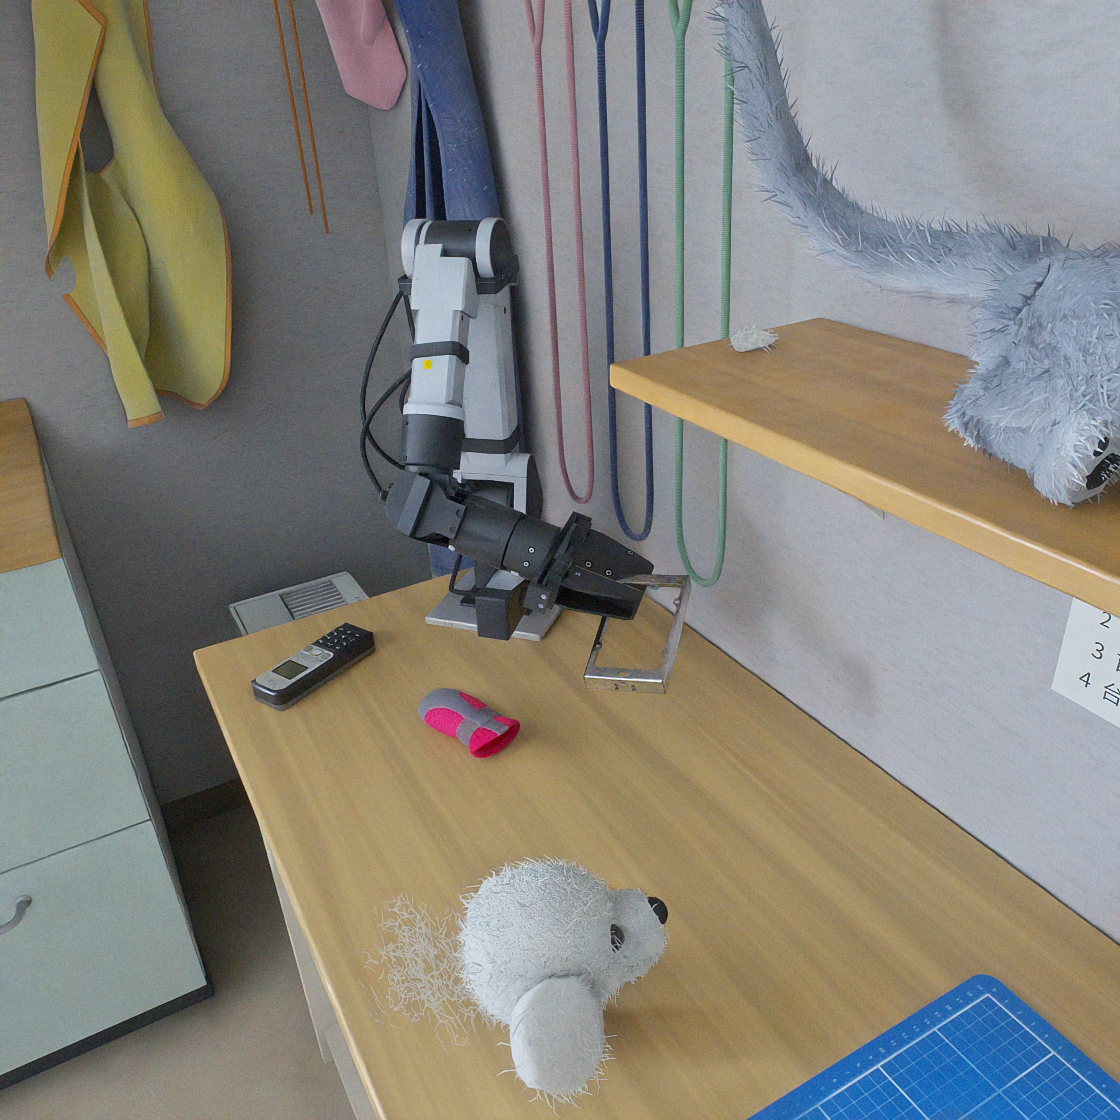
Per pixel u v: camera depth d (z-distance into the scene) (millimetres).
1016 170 594
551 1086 570
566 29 888
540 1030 549
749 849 783
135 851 1321
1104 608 397
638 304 1005
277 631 1134
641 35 798
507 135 1154
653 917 607
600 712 957
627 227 984
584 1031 559
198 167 1456
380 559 1865
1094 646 634
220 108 1440
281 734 957
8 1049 1344
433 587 1205
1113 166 542
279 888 1261
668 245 931
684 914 729
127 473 1577
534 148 1106
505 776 881
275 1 1375
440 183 1222
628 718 946
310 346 1641
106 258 1390
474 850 801
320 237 1581
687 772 871
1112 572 392
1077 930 695
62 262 1418
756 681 987
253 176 1497
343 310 1645
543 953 553
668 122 879
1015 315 454
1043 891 728
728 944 702
